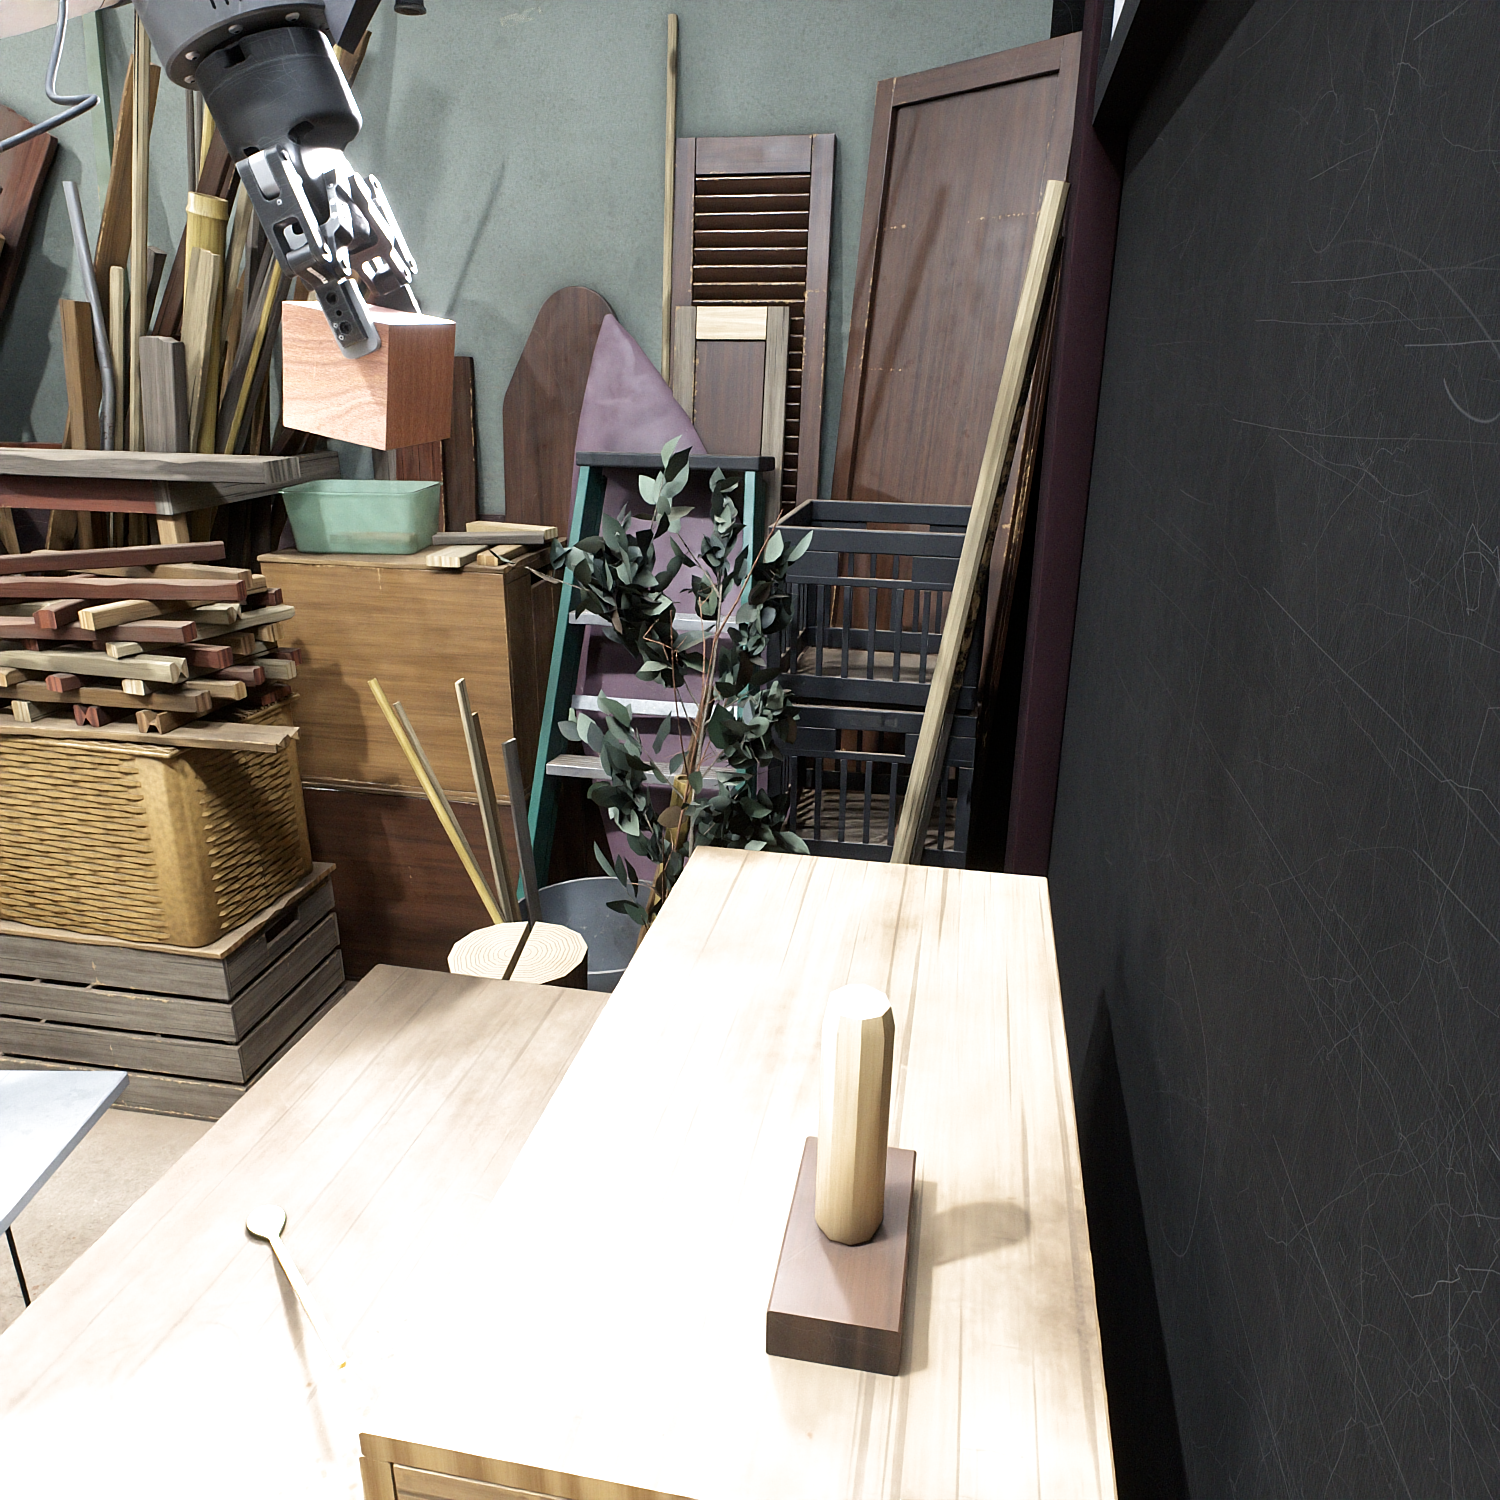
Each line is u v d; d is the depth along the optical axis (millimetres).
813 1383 414
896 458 2262
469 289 2530
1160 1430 536
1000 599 2075
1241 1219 423
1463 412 279
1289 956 389
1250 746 468
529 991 956
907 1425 399
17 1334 623
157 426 2189
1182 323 745
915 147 2147
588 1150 532
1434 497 293
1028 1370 420
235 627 1972
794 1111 560
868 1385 414
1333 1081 334
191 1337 623
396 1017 918
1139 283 1017
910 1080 584
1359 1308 300
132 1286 656
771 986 669
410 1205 719
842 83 2238
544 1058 867
